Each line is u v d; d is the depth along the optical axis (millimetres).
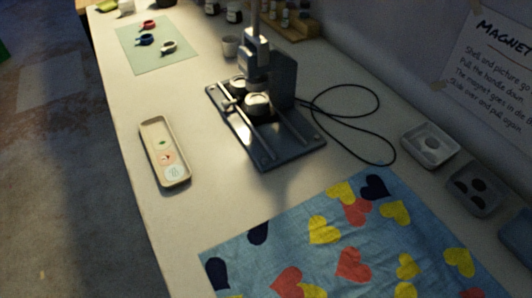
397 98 745
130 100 734
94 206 1531
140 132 660
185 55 868
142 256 1358
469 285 434
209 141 643
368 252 478
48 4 3427
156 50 890
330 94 751
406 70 708
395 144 639
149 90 761
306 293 435
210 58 858
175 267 461
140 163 601
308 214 527
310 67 829
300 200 547
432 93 665
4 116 2012
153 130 659
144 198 546
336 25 872
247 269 461
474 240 486
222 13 1061
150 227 507
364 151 626
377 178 578
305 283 446
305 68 825
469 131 611
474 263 457
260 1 1085
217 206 538
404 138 613
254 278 451
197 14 1058
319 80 789
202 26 993
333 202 543
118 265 1323
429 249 478
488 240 485
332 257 473
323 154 620
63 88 2227
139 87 770
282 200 547
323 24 923
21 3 3514
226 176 582
